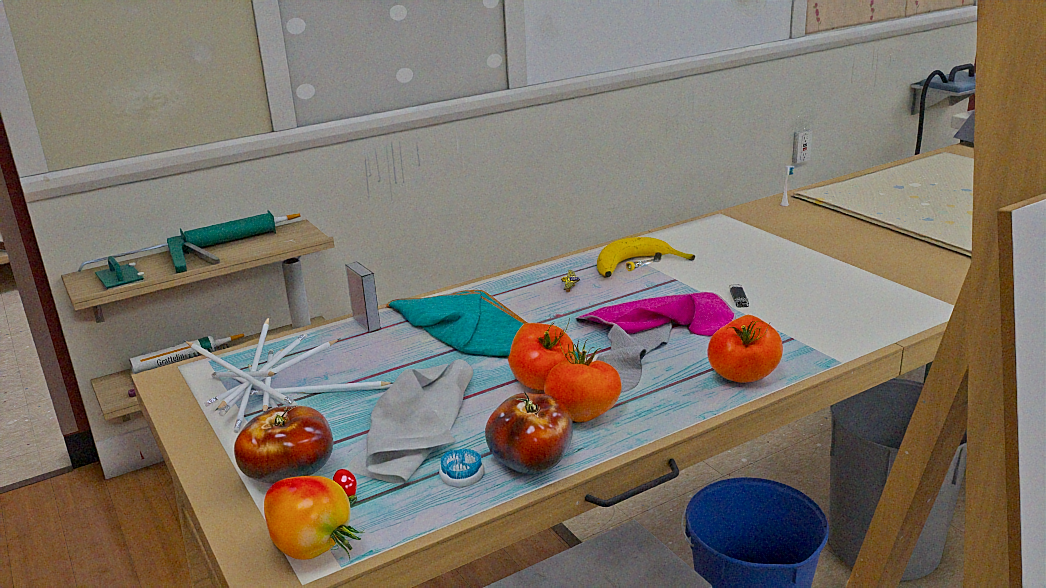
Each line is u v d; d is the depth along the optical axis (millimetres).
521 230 3027
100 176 2292
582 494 1038
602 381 1097
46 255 2309
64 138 2240
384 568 926
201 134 2403
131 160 2321
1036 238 336
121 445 2560
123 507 2452
